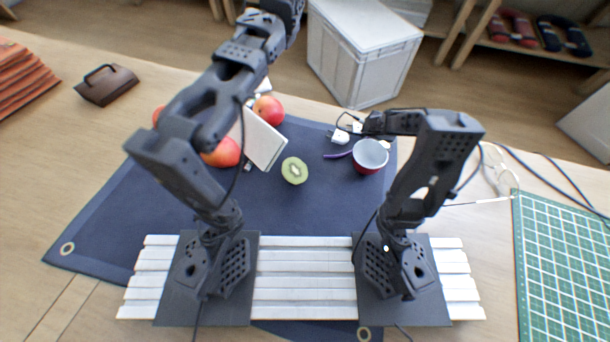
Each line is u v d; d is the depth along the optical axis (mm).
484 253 438
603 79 1511
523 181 524
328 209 473
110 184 486
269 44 264
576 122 1370
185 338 356
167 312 333
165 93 638
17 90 571
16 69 562
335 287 362
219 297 344
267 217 460
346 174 518
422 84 1646
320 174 516
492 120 1480
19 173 495
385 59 1239
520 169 542
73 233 431
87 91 582
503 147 572
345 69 1314
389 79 1395
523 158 559
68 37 1810
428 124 215
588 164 1320
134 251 418
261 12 296
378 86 1400
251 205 472
